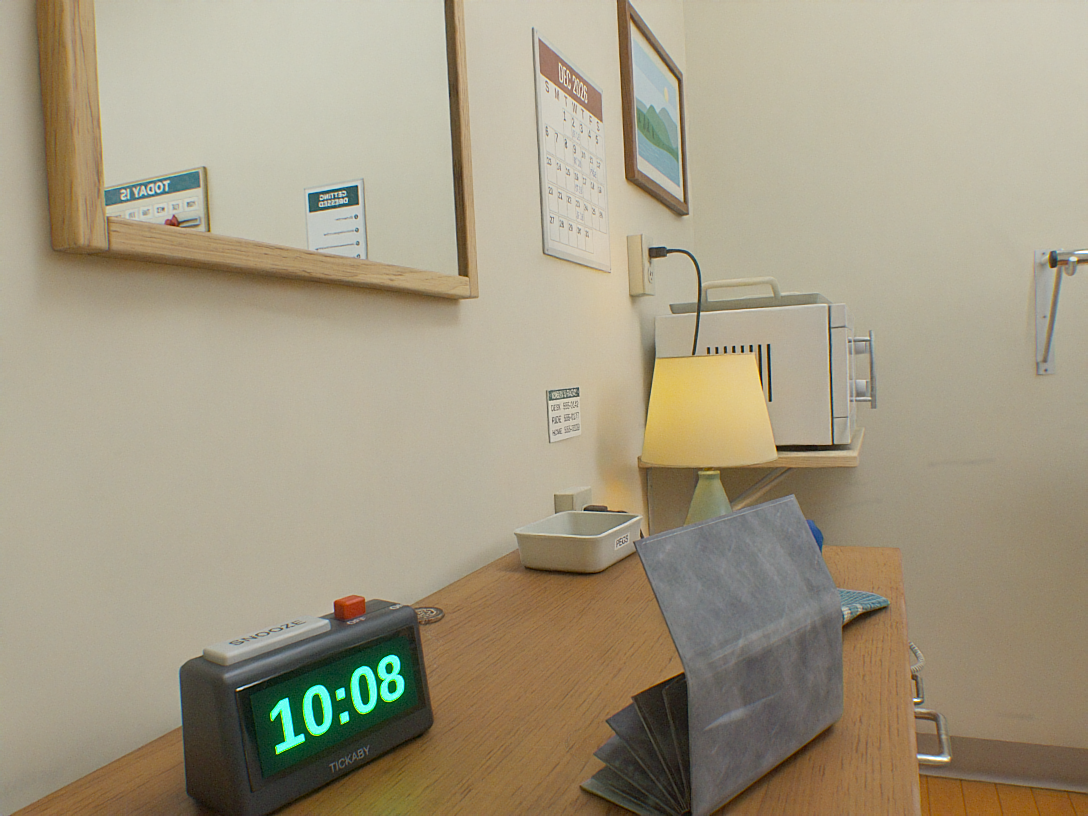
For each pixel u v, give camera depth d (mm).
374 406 761
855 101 1889
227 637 583
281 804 398
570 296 1242
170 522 539
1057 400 1773
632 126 1510
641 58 1606
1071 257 1485
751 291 2020
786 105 1951
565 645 628
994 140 1781
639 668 572
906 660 557
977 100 1788
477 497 947
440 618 709
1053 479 1788
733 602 395
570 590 783
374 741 448
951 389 1858
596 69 1384
